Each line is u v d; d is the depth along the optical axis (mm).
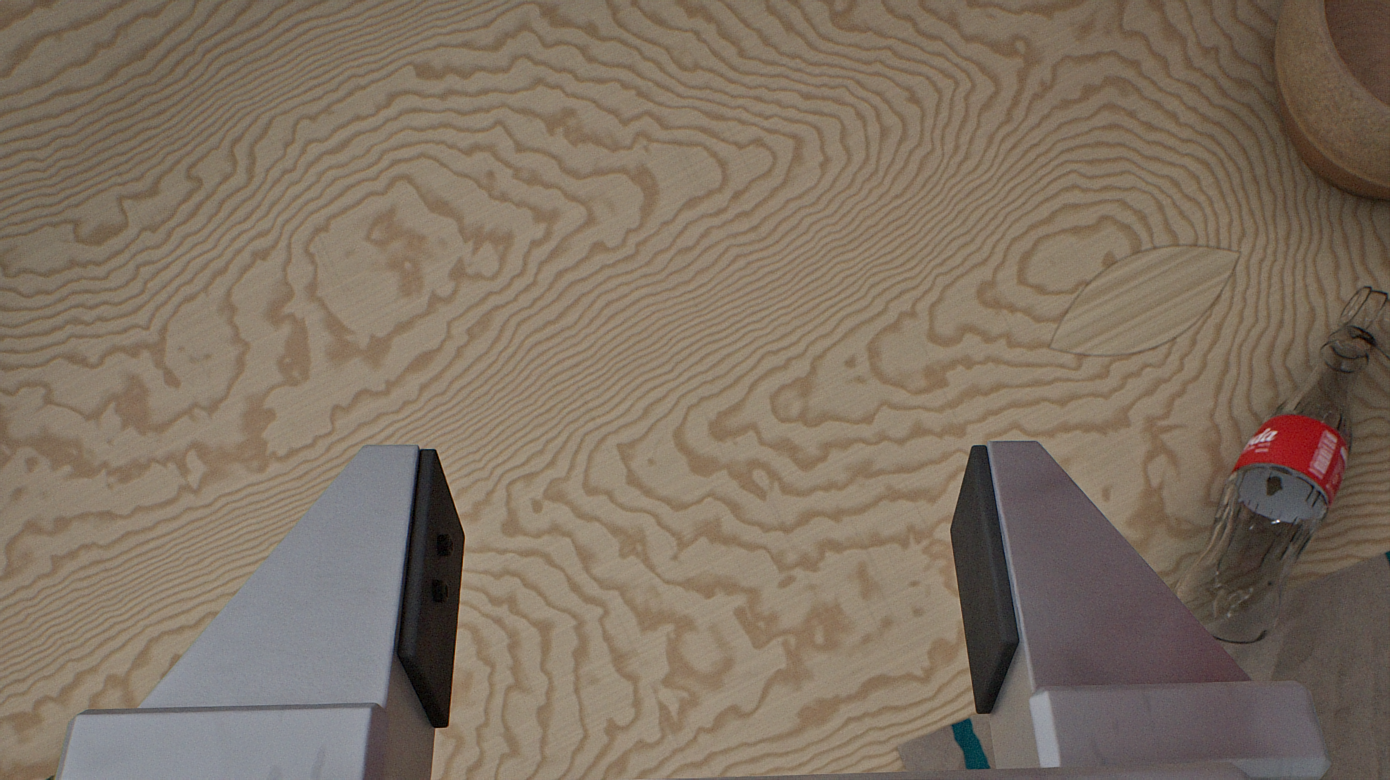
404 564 131
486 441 634
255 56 652
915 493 622
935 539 621
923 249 630
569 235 639
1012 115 633
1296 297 620
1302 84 567
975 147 632
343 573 129
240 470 638
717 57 641
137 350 645
